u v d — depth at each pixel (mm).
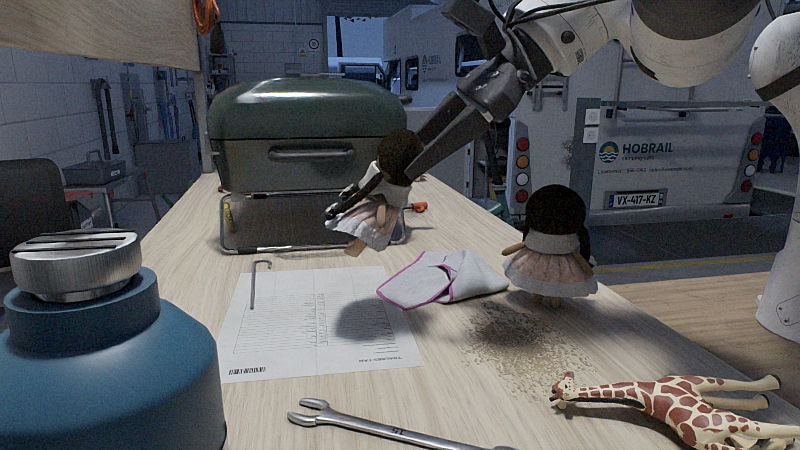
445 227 1005
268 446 399
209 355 202
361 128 817
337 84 829
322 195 1291
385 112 820
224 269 778
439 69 6064
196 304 655
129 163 5196
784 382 552
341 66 9439
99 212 1902
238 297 676
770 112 7609
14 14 482
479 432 416
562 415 437
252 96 784
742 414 438
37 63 3383
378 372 502
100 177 3316
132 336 183
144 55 922
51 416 161
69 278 171
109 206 3293
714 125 4502
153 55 985
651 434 413
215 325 599
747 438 409
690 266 3342
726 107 3675
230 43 11709
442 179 5188
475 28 499
